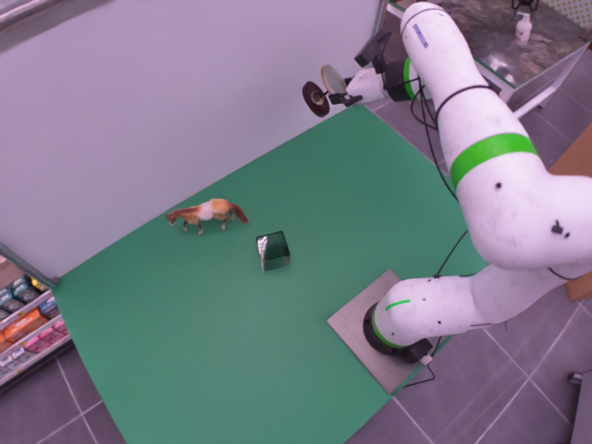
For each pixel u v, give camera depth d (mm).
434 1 1694
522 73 1694
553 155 2408
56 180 757
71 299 958
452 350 1693
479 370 1645
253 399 860
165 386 862
